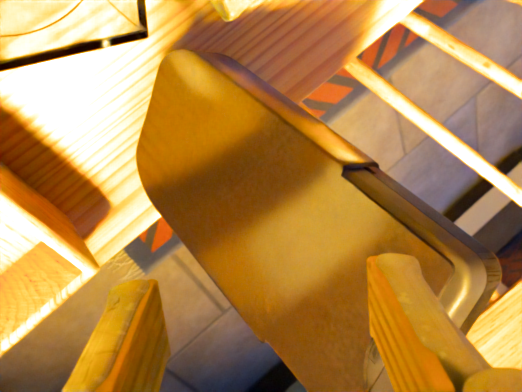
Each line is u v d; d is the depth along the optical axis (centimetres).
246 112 23.8
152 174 29.7
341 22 34.7
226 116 24.8
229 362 197.2
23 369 141.7
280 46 32.9
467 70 182.4
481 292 17.6
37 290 28.3
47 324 138.0
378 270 15.0
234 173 24.6
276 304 22.8
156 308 15.4
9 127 26.3
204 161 26.2
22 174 28.0
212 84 25.5
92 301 142.5
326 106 151.8
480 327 47.0
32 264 29.4
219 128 25.2
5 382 140.6
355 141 168.8
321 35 34.3
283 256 22.4
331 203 20.4
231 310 180.3
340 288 20.2
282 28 32.3
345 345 20.1
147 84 29.2
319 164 20.8
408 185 201.0
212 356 188.7
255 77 25.9
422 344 11.8
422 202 20.0
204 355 185.6
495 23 176.9
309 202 21.2
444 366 11.3
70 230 28.6
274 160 22.6
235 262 24.7
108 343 12.9
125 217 33.3
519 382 10.1
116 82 28.1
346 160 20.5
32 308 27.8
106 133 29.4
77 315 142.2
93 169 30.2
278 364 219.3
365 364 19.6
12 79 25.1
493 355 45.2
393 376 13.8
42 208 26.8
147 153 30.0
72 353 148.8
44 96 26.4
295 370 22.1
